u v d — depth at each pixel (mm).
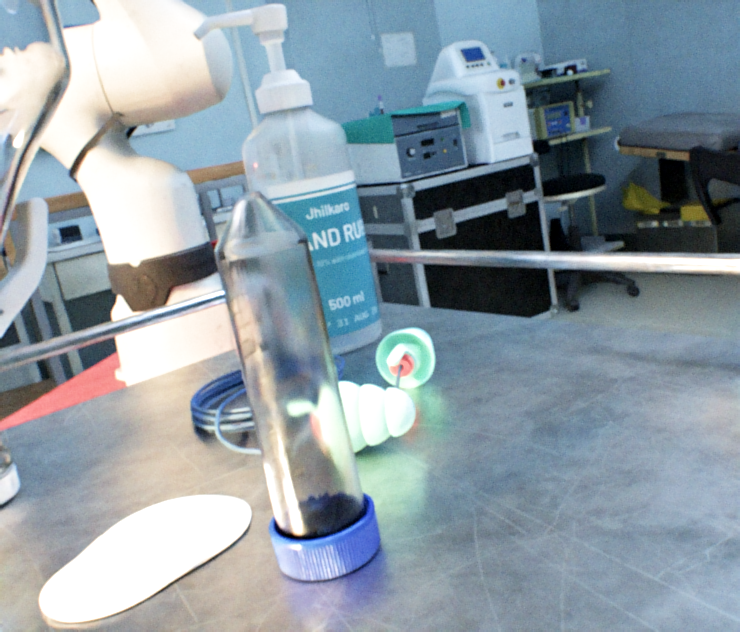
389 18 3740
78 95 775
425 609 211
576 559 221
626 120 4326
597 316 3505
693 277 3859
